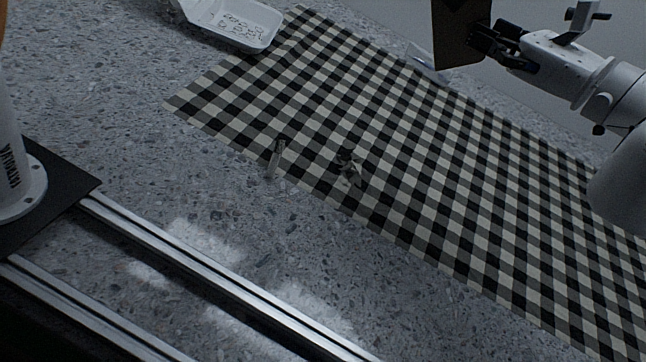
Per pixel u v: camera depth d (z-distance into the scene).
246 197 0.688
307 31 1.122
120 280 0.532
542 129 1.232
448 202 0.860
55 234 0.542
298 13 1.171
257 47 0.911
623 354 0.753
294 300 0.598
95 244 0.551
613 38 1.106
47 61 0.730
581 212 1.010
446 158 0.961
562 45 0.521
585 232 0.961
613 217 0.477
